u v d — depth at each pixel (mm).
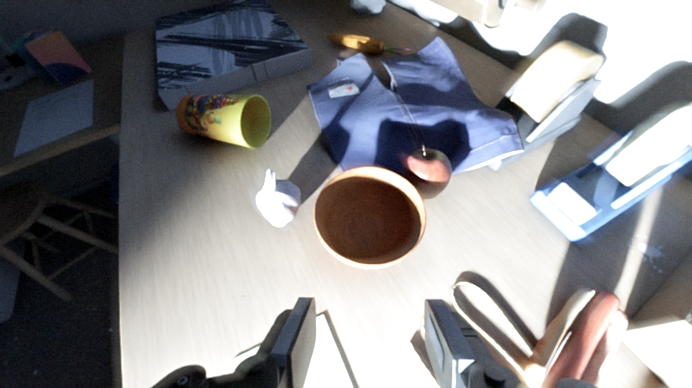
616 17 348
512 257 286
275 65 507
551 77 309
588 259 280
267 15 628
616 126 402
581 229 275
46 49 750
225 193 357
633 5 326
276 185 307
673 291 225
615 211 286
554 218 298
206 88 479
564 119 361
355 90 438
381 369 231
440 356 82
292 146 406
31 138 667
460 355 71
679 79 314
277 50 515
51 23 928
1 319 990
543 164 364
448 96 396
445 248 297
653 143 243
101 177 1474
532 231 304
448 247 297
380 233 303
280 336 83
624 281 263
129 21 1049
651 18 315
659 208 312
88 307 1090
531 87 329
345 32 638
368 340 245
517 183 346
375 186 317
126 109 488
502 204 328
